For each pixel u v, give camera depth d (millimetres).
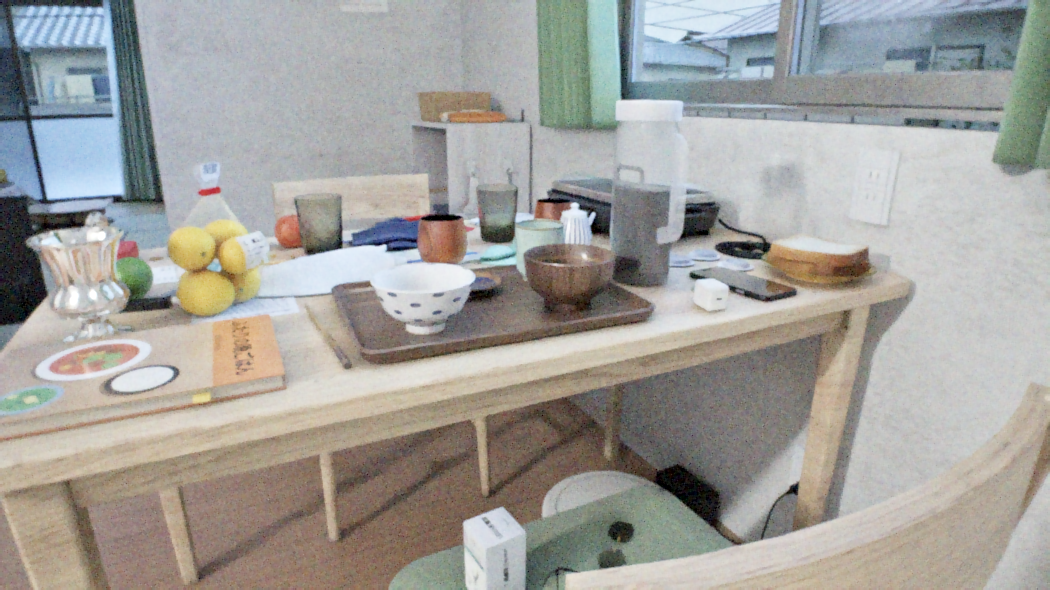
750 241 1072
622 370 748
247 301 786
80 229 658
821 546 259
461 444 1734
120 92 5681
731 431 1339
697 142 1313
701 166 1312
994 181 799
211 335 627
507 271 899
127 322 708
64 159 5715
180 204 2135
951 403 892
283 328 693
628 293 774
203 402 515
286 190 1469
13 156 5541
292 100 2209
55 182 5732
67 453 440
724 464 1373
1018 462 326
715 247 1078
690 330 705
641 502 789
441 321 654
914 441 954
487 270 888
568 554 696
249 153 2193
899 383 966
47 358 565
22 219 2397
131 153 5862
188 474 540
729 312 754
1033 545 806
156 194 6059
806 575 252
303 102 2228
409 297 616
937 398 911
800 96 1119
